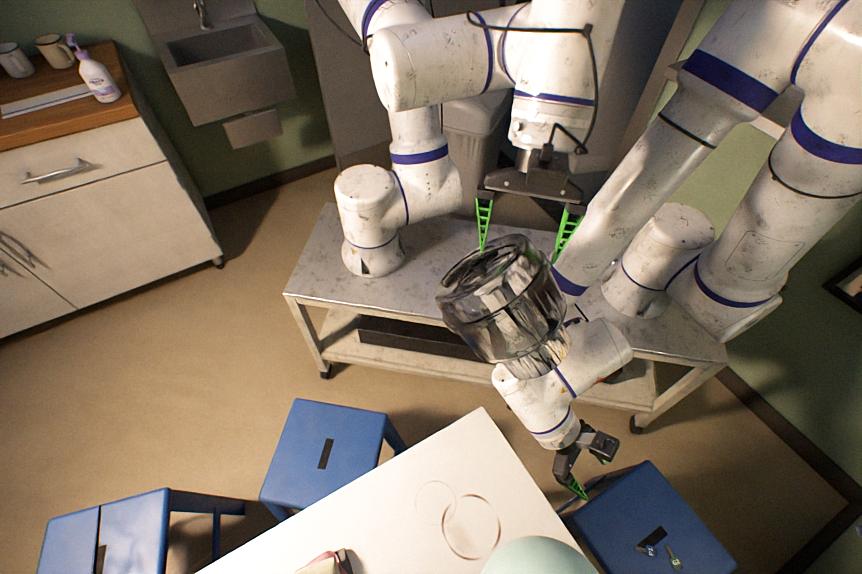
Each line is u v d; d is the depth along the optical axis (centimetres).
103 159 139.6
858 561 113.5
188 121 190.6
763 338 147.8
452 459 82.1
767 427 159.4
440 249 132.5
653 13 178.0
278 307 190.6
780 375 148.1
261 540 73.9
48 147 129.7
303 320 133.9
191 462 151.4
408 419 160.9
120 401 164.6
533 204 230.3
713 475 149.3
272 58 156.9
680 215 101.3
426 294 122.4
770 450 154.5
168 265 181.7
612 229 70.0
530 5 49.3
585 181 241.8
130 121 135.6
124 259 169.2
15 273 151.7
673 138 60.6
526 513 76.6
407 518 76.1
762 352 150.3
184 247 179.4
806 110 53.2
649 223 100.7
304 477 106.3
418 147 105.1
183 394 166.4
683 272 97.3
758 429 158.9
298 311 129.7
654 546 97.8
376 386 168.7
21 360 174.9
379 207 106.9
